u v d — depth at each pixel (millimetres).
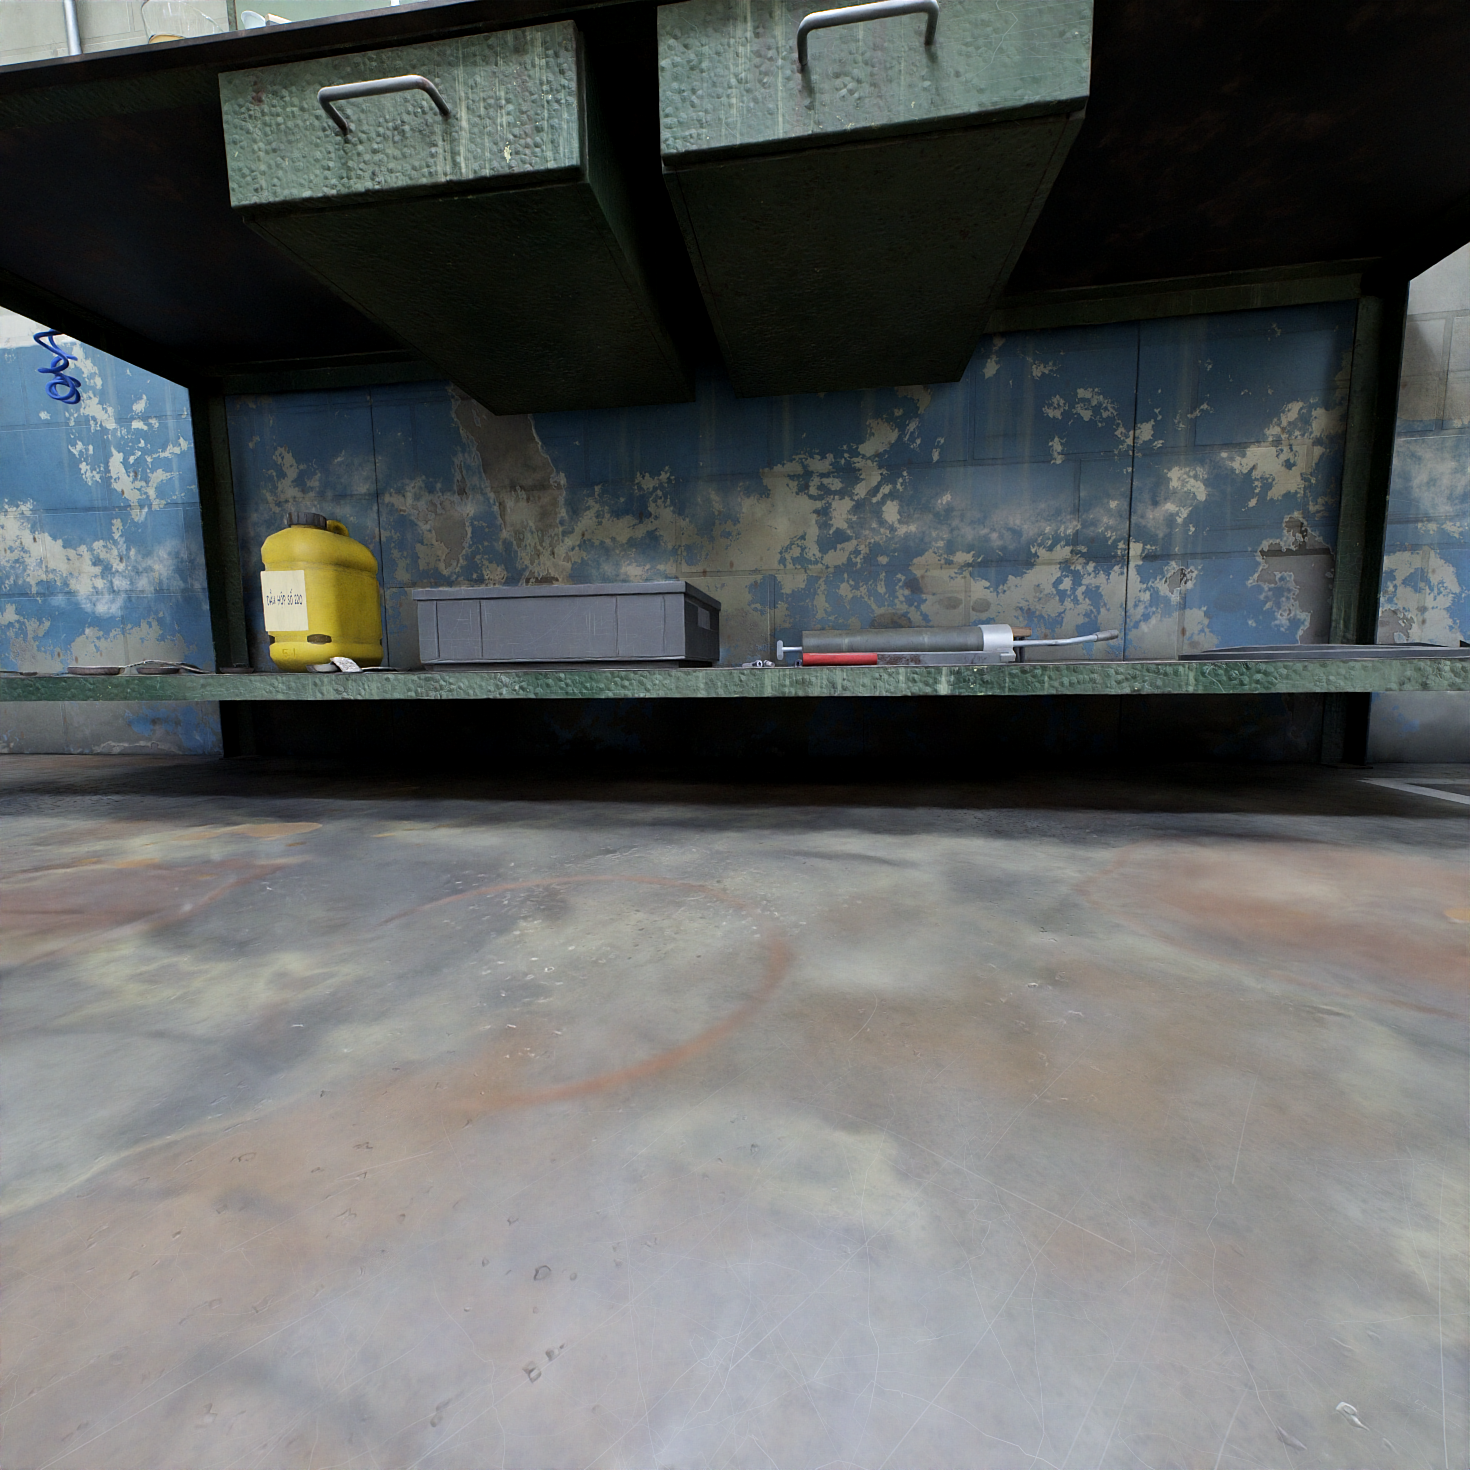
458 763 1413
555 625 924
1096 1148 270
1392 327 1133
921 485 1316
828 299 931
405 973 434
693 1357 191
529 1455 169
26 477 1608
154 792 1118
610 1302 208
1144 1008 378
